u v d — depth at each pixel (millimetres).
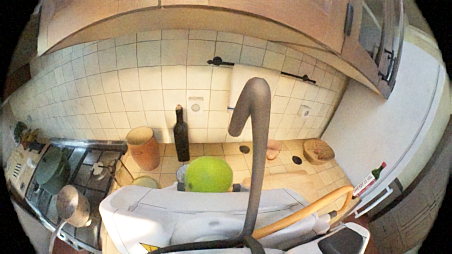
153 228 55
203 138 691
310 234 68
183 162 585
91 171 417
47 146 324
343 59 199
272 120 704
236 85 487
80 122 442
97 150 522
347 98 626
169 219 79
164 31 349
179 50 408
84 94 373
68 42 82
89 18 64
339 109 702
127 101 474
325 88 628
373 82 231
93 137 525
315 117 763
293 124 758
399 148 256
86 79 339
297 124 766
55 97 284
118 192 86
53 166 205
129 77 415
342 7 104
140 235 53
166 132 621
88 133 499
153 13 122
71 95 339
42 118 271
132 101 481
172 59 423
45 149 296
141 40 343
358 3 85
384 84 247
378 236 499
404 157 215
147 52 379
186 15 159
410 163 488
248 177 544
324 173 620
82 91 360
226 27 283
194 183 151
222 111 611
